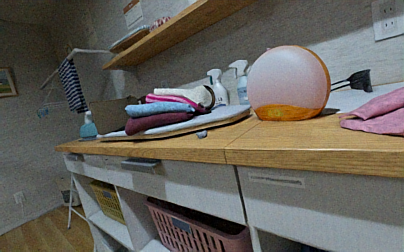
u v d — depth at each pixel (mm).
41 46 2265
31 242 1611
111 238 1183
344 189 220
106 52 1452
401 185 188
